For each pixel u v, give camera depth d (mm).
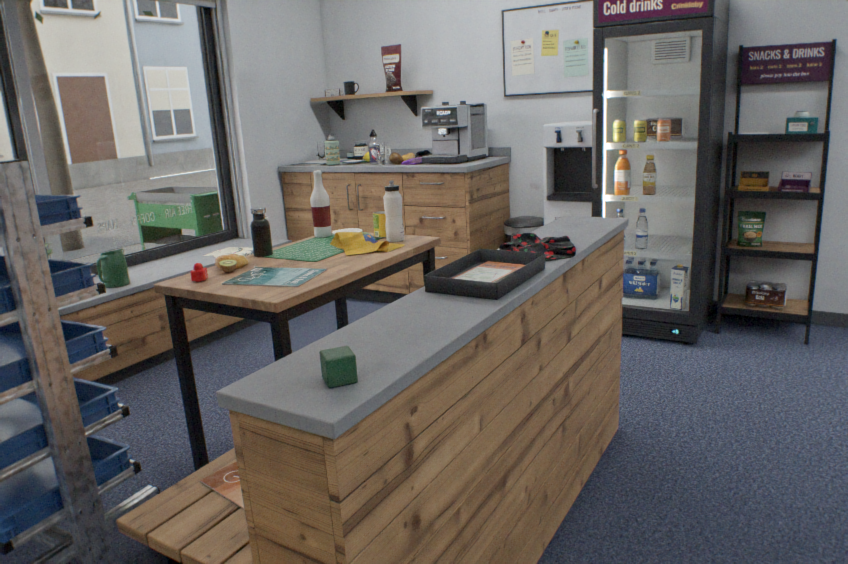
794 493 2015
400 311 1374
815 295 3418
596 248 1948
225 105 4061
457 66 4171
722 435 2394
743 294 3589
